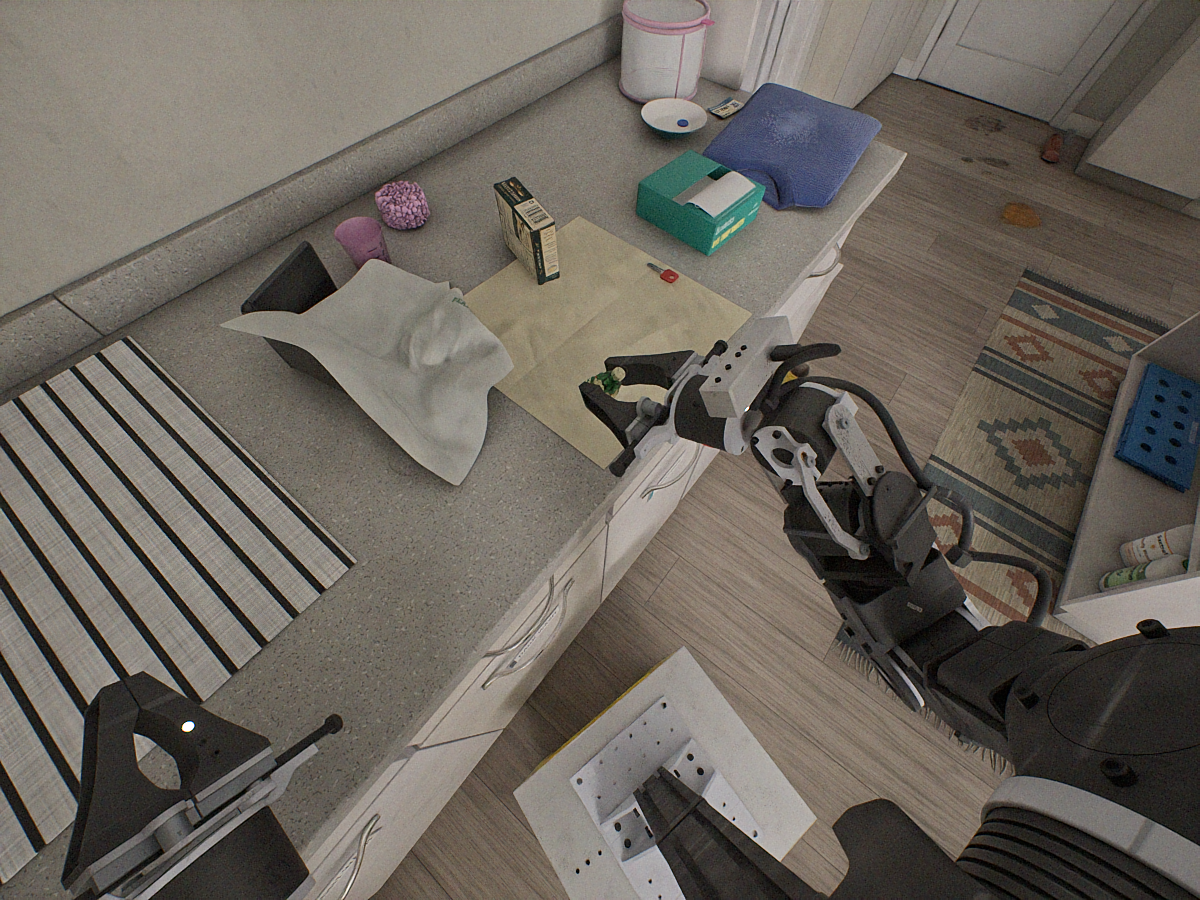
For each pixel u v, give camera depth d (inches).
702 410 14.03
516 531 18.52
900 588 13.01
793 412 12.59
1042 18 98.09
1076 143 103.67
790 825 28.12
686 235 26.99
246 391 21.40
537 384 22.01
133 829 8.85
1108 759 6.09
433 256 26.23
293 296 21.32
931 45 110.26
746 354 12.26
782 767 45.19
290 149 25.03
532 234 22.43
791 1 63.68
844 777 44.94
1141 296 79.71
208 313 23.65
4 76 16.85
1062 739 6.94
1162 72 83.11
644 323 24.16
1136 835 5.27
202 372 21.85
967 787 44.84
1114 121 93.29
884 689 48.80
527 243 23.26
